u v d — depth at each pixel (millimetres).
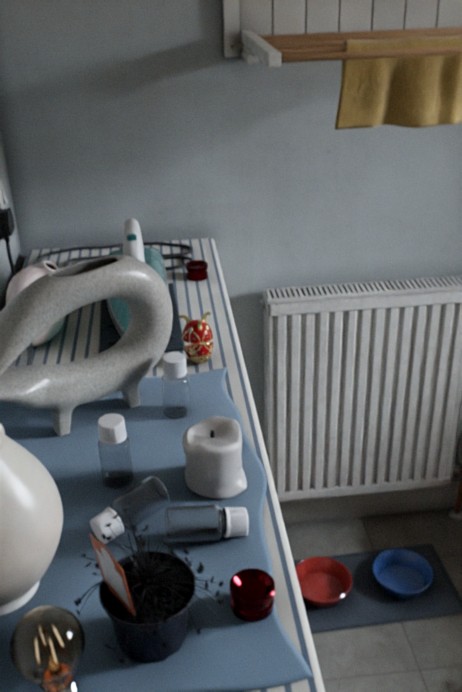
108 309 1342
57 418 991
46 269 1208
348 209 1714
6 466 684
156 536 835
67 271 960
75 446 991
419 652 1726
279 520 855
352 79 1266
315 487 1974
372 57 1196
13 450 703
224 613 737
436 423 1915
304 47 1314
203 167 1634
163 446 985
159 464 951
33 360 1203
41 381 943
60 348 1236
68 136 1573
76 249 1630
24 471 700
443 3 1518
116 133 1580
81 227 1669
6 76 1505
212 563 796
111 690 664
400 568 1946
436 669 1685
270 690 660
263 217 1702
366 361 1805
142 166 1619
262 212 1696
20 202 1629
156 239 1701
